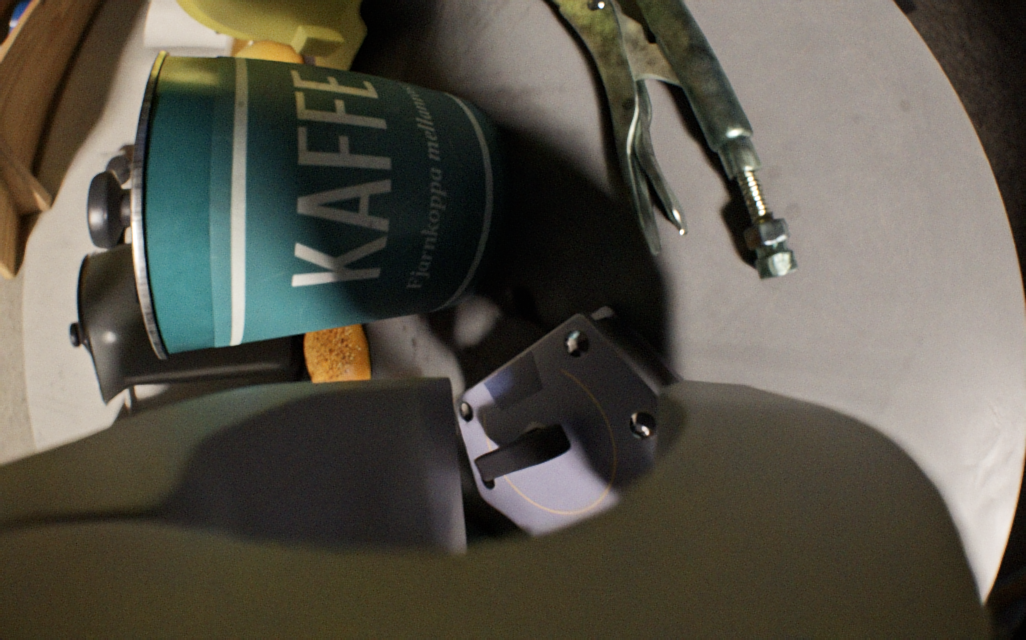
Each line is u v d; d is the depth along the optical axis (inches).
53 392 9.96
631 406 3.91
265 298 3.86
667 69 3.48
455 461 3.76
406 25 7.48
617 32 3.66
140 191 2.45
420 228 4.75
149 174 2.51
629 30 3.68
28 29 5.49
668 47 3.28
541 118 5.25
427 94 5.18
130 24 15.68
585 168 4.86
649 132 3.96
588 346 4.25
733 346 3.69
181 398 14.62
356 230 4.17
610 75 3.86
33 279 10.22
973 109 9.26
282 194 3.47
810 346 3.02
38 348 9.85
